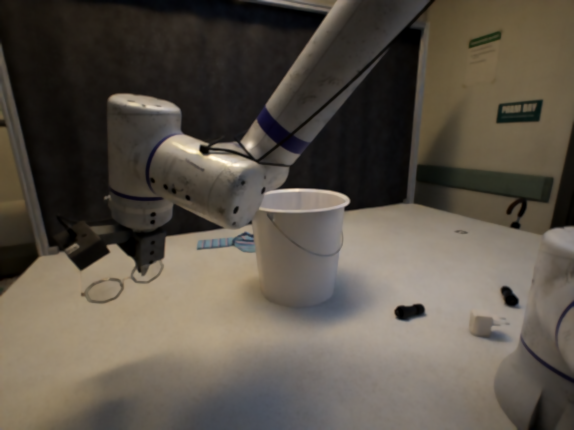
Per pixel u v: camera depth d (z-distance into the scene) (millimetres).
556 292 372
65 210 1140
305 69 415
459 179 2150
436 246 1120
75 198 1142
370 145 1643
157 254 520
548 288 390
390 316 697
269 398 486
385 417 449
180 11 1137
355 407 466
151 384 519
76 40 1034
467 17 1982
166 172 381
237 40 1249
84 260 422
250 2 1233
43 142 1063
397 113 1668
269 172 492
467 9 1976
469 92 2028
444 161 2269
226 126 1303
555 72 1585
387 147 1681
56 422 453
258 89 1324
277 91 453
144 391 505
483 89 1940
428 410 459
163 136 404
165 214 485
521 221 1821
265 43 1293
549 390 399
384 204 1767
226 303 767
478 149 2016
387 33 381
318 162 1535
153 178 393
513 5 1728
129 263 1028
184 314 723
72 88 1056
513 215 1859
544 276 401
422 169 2445
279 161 485
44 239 1095
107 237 456
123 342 628
